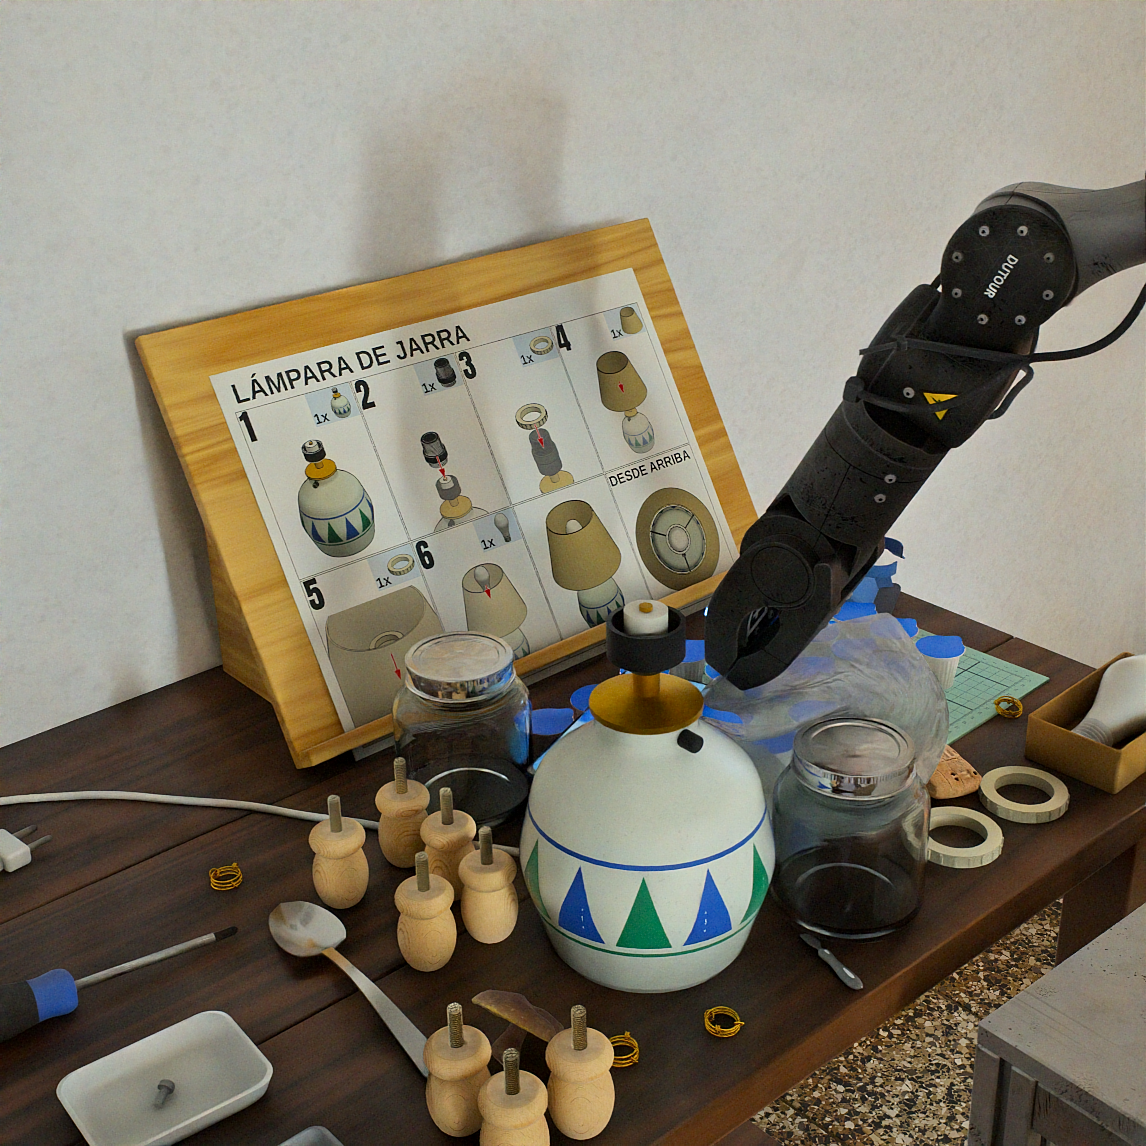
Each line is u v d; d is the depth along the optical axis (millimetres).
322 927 1039
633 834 926
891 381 875
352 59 1274
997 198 843
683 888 933
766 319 1693
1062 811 1140
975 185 1855
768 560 959
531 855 975
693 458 1468
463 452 1332
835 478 921
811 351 1757
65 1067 938
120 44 1149
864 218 1746
